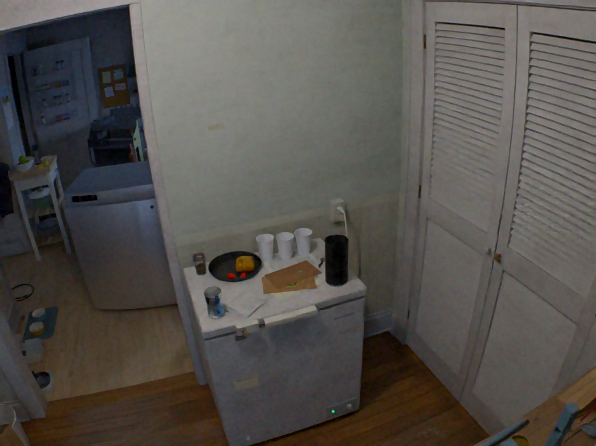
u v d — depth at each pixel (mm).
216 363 1750
